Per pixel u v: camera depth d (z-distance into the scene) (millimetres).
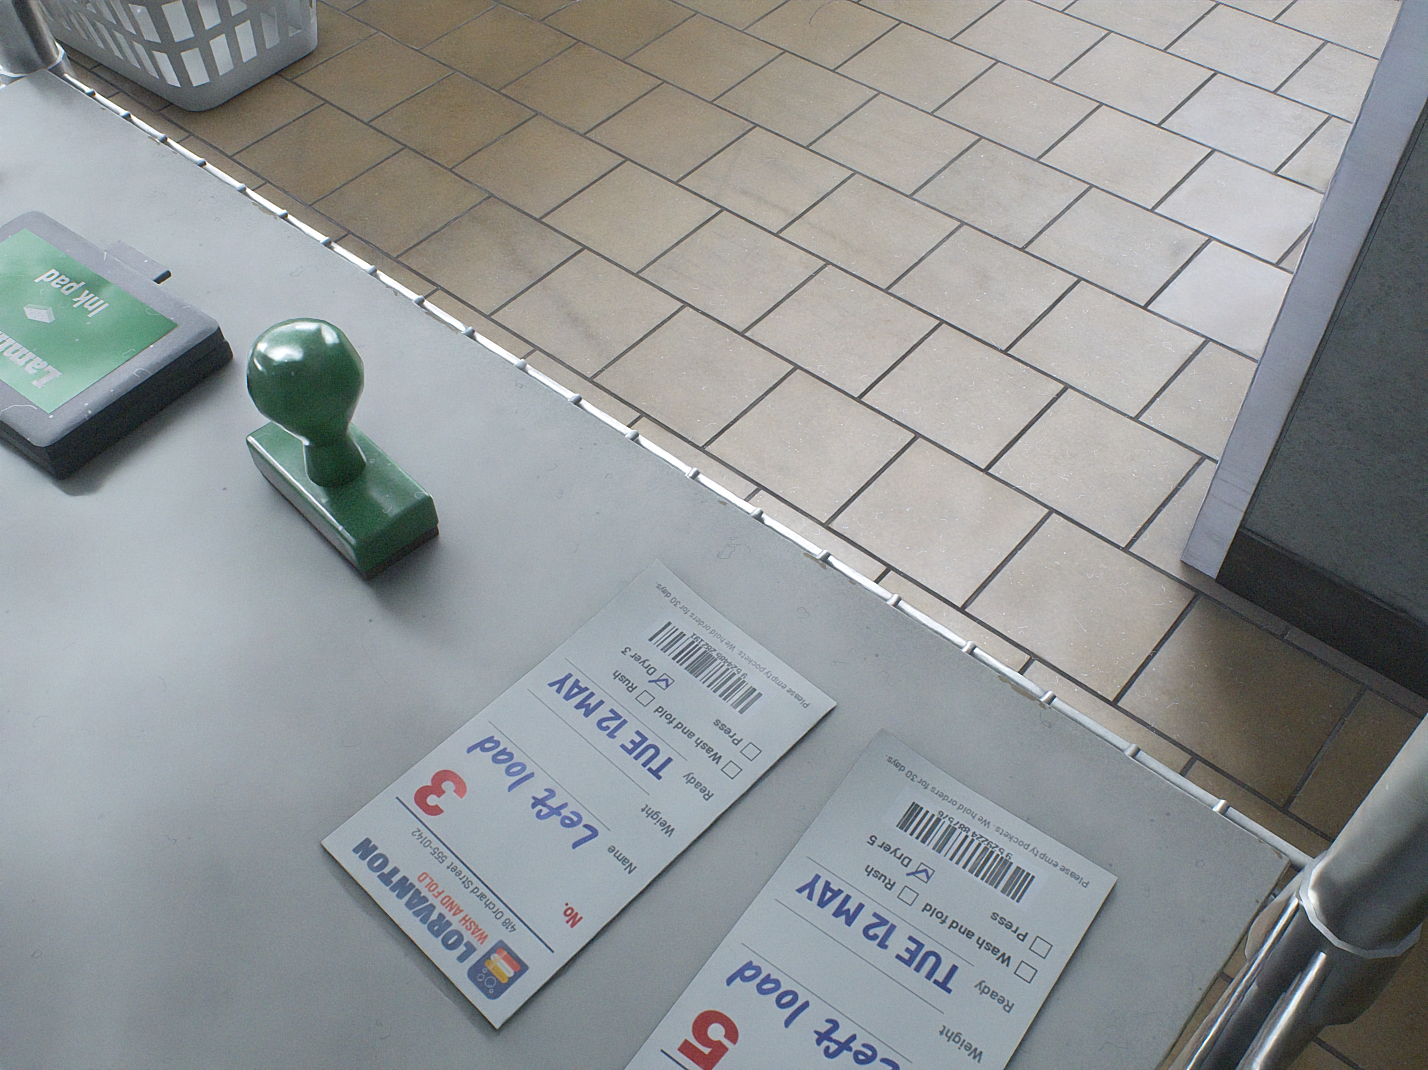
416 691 373
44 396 425
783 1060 307
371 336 464
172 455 431
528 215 2107
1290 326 1350
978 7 2459
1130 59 2342
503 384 448
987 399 1833
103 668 380
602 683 372
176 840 346
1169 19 2420
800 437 1796
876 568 1655
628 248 2051
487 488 419
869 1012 313
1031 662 1564
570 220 2097
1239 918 327
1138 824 343
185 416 442
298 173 2189
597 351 1909
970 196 2112
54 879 340
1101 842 340
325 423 370
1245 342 1892
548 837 343
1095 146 2187
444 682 374
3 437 434
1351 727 1501
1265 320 1919
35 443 414
